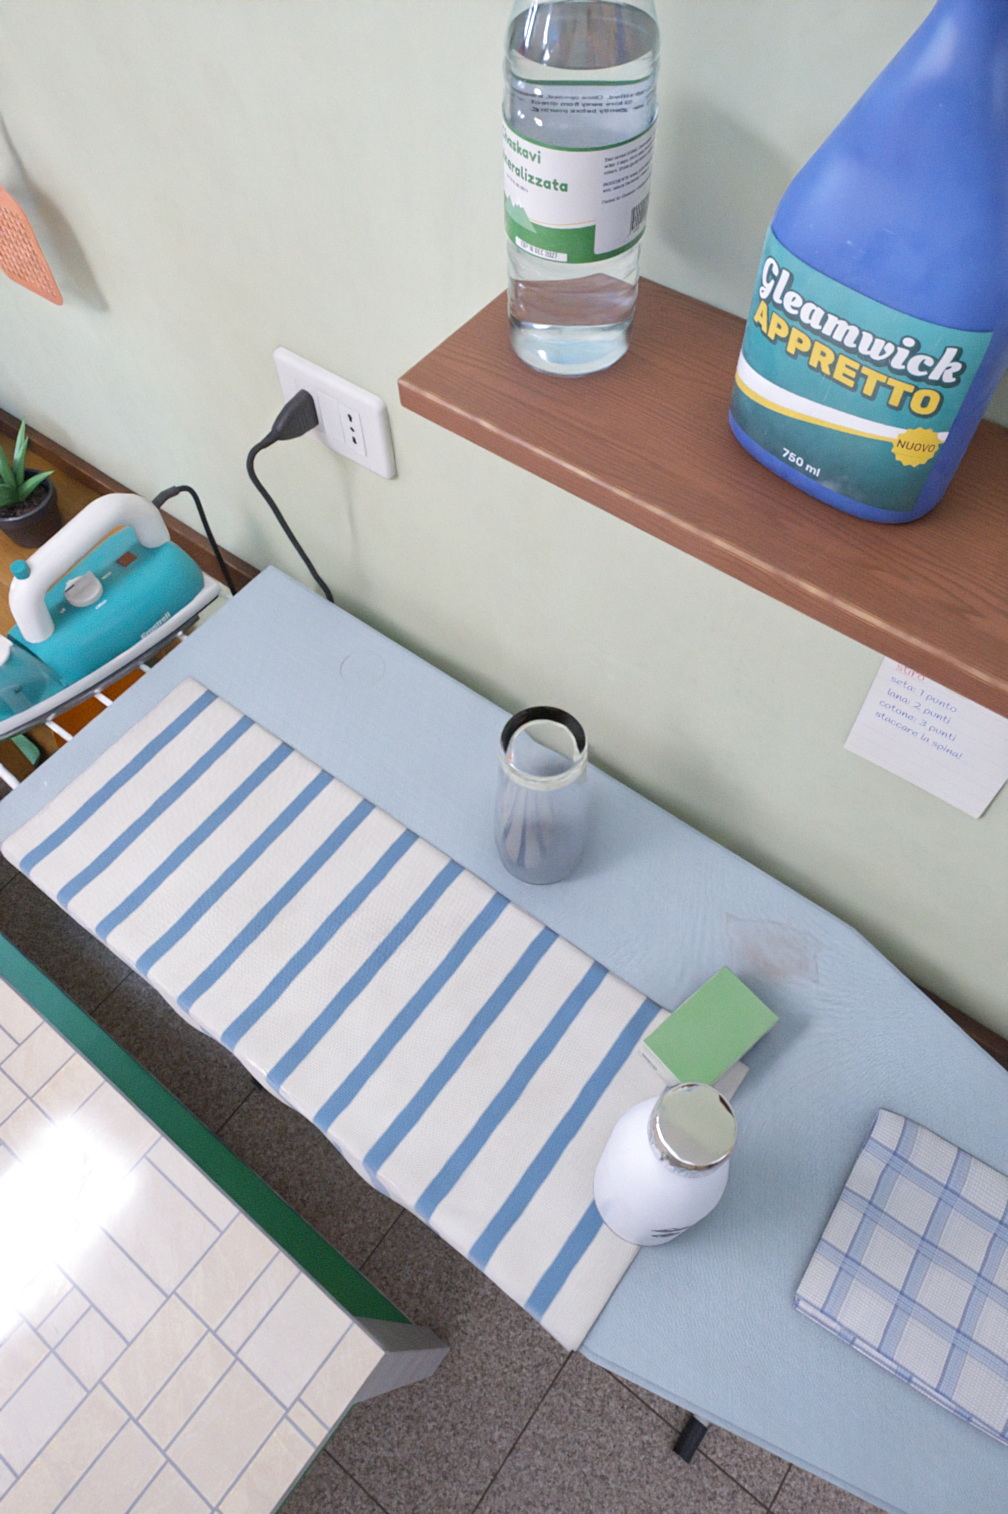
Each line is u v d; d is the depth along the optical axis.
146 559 0.963
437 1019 0.775
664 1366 0.652
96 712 1.671
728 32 0.420
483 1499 1.318
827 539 0.430
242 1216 0.698
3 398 1.295
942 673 0.403
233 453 0.991
